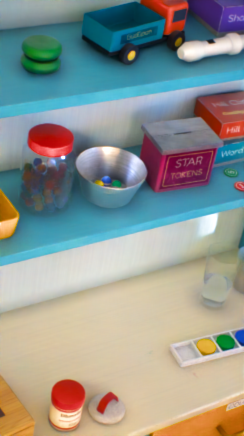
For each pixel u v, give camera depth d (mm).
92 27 1180
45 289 1612
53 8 1244
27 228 1276
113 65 1184
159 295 1689
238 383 1535
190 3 1347
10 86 1099
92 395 1465
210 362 1566
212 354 1565
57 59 1141
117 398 1433
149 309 1654
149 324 1621
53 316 1601
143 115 1465
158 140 1357
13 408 1356
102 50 1180
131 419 1436
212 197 1409
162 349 1575
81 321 1601
